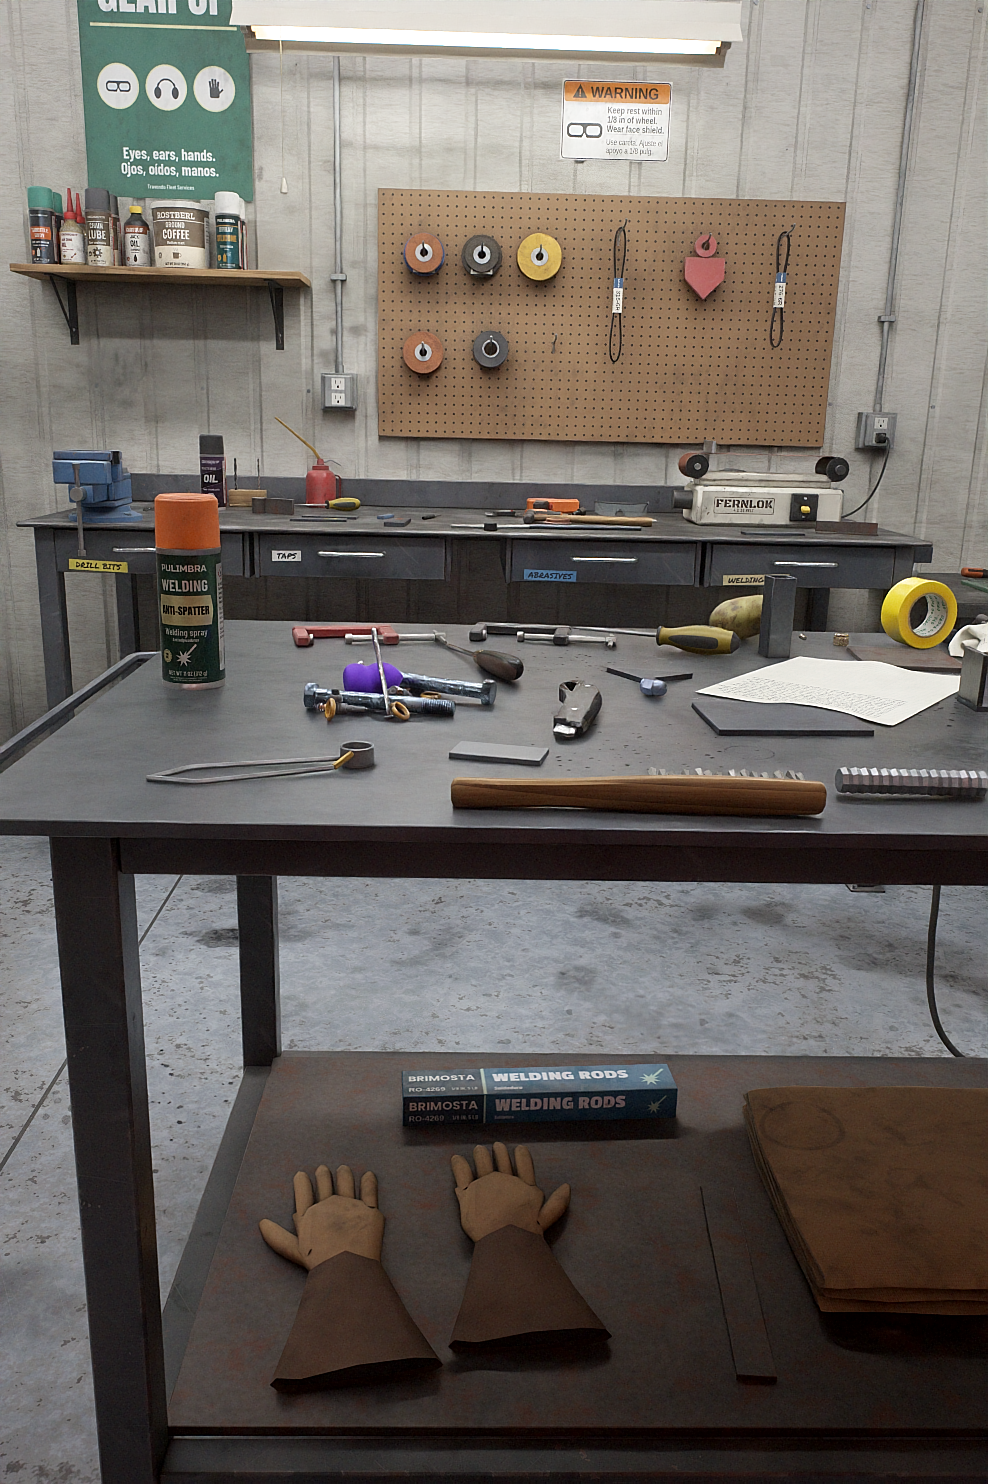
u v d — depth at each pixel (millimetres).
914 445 3495
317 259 3323
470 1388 1153
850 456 3500
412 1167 1488
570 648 1513
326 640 1526
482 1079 1606
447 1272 1308
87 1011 936
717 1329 1235
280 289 3338
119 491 2813
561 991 2495
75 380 3396
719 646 1465
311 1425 1106
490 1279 1265
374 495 3461
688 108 3244
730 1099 1655
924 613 3269
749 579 2854
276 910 1706
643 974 2580
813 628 3534
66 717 2914
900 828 867
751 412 3436
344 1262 1271
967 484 3529
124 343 3372
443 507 3476
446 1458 1089
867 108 3250
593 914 2886
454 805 888
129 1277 1004
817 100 3242
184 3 3145
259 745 1041
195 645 1227
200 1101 2066
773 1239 1374
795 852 918
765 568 2848
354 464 3475
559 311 3351
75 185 3259
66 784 920
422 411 3416
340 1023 2342
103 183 3258
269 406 3426
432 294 3331
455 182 3277
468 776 966
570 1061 1743
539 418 3428
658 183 3289
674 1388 1159
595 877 920
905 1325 1247
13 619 3583
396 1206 1414
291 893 2966
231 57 3182
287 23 2807
